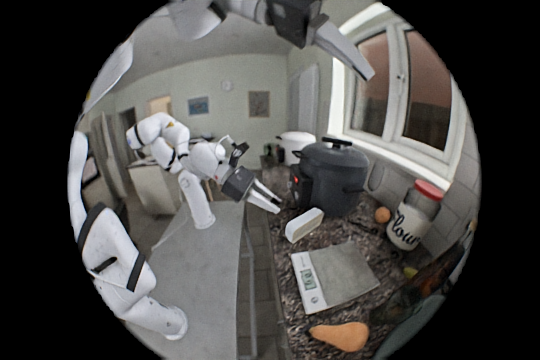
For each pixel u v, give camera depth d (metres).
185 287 0.340
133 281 0.115
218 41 1.286
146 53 0.860
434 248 0.248
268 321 0.699
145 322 0.105
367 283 0.240
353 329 0.131
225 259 0.477
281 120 2.665
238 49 1.656
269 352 0.473
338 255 0.331
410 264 0.259
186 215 0.659
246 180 0.383
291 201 0.607
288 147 0.907
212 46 1.397
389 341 0.084
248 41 1.420
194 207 0.567
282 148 0.932
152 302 0.164
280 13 0.090
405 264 0.266
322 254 0.340
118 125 1.858
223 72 2.018
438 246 0.231
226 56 1.860
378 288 0.232
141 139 0.304
